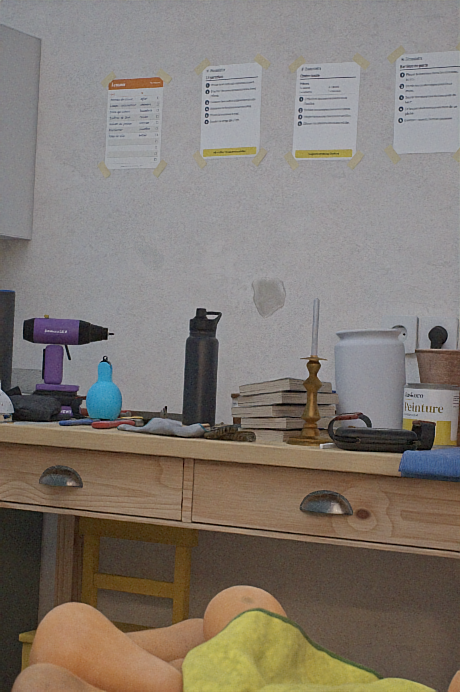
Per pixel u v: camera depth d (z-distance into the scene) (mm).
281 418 2660
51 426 2811
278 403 2672
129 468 2721
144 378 3355
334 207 3140
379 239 3089
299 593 3156
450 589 2996
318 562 3137
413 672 3029
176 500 2671
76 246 3452
